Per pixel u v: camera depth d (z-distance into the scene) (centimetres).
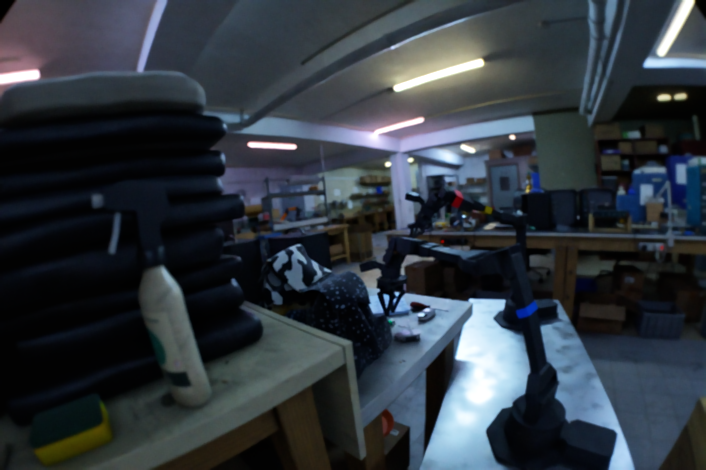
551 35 167.4
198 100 32.2
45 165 20.9
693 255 161.9
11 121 14.3
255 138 366.8
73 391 20.0
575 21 136.6
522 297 44.8
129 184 21.4
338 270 508.6
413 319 83.2
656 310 140.7
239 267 43.1
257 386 29.6
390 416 88.2
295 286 63.0
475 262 50.1
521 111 407.0
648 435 65.6
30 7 44.9
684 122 213.0
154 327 23.0
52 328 22.6
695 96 138.2
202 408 25.0
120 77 23.2
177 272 36.1
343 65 200.1
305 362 34.9
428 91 334.6
